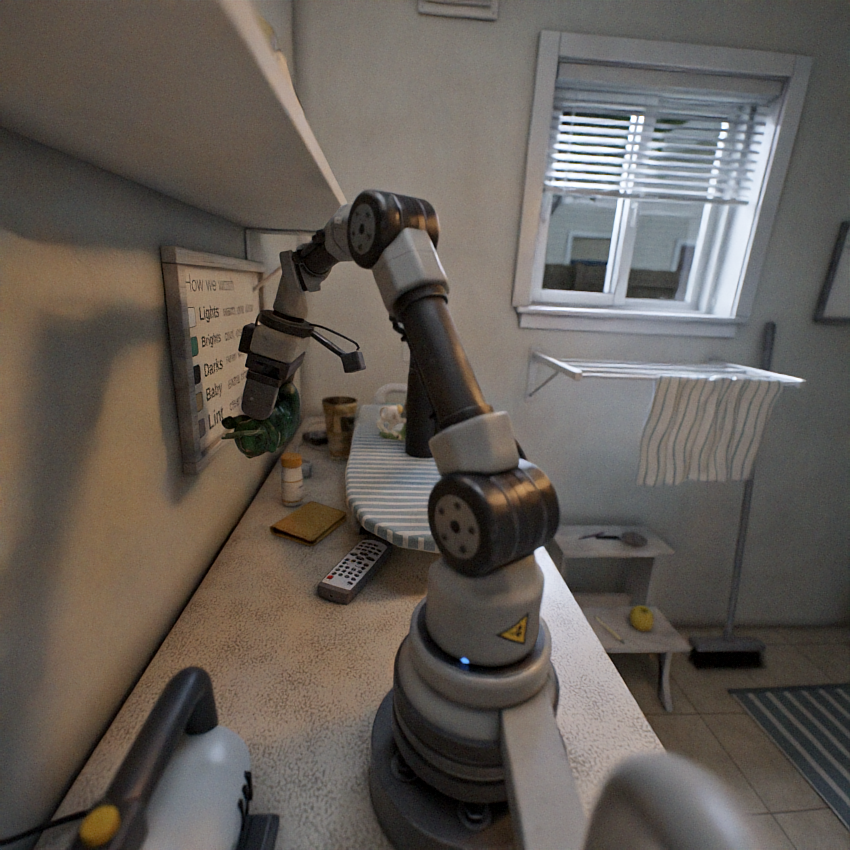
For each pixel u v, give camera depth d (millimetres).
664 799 127
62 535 400
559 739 311
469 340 1519
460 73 1296
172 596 616
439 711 337
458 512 321
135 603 523
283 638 579
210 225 710
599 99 1427
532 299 1594
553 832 257
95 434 442
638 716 494
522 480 330
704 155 1435
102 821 230
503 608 319
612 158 1421
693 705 1546
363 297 1459
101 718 465
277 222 776
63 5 171
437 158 1356
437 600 343
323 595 653
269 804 393
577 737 467
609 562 1807
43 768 384
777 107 1378
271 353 548
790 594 1908
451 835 337
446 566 344
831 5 1298
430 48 1275
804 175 1431
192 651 551
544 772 289
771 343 1549
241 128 302
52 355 382
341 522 862
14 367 344
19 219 345
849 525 1824
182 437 624
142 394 526
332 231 442
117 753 429
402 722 366
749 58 1314
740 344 1578
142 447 530
